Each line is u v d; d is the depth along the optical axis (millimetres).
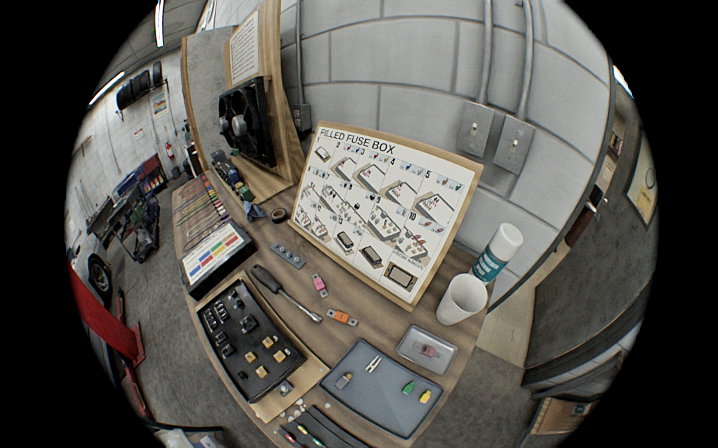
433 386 246
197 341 837
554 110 181
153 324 748
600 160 130
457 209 314
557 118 185
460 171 304
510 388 628
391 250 393
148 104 1464
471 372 817
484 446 315
